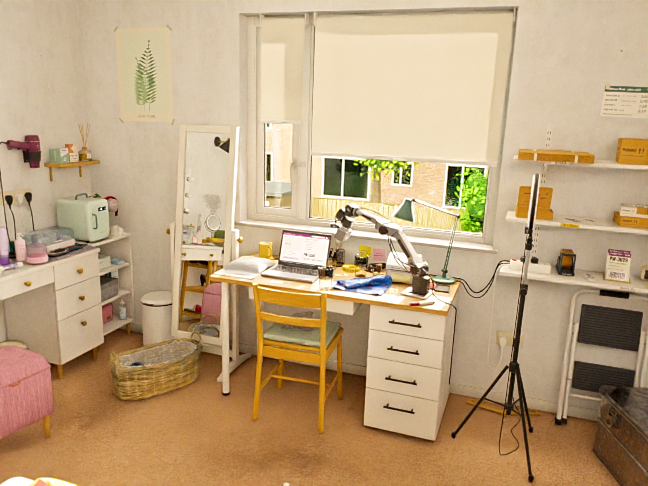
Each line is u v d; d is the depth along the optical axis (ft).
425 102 10.293
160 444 9.187
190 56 11.625
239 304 12.510
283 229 10.897
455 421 10.175
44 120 11.754
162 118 12.162
